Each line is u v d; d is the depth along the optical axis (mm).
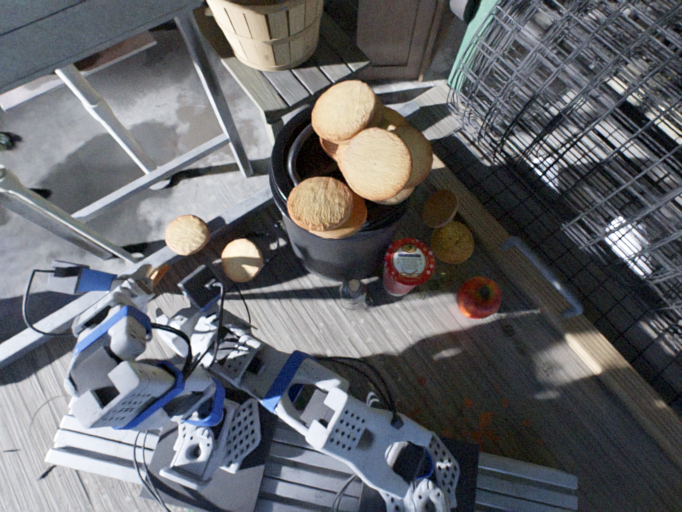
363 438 344
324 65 1445
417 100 750
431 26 1534
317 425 316
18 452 522
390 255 519
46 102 1681
